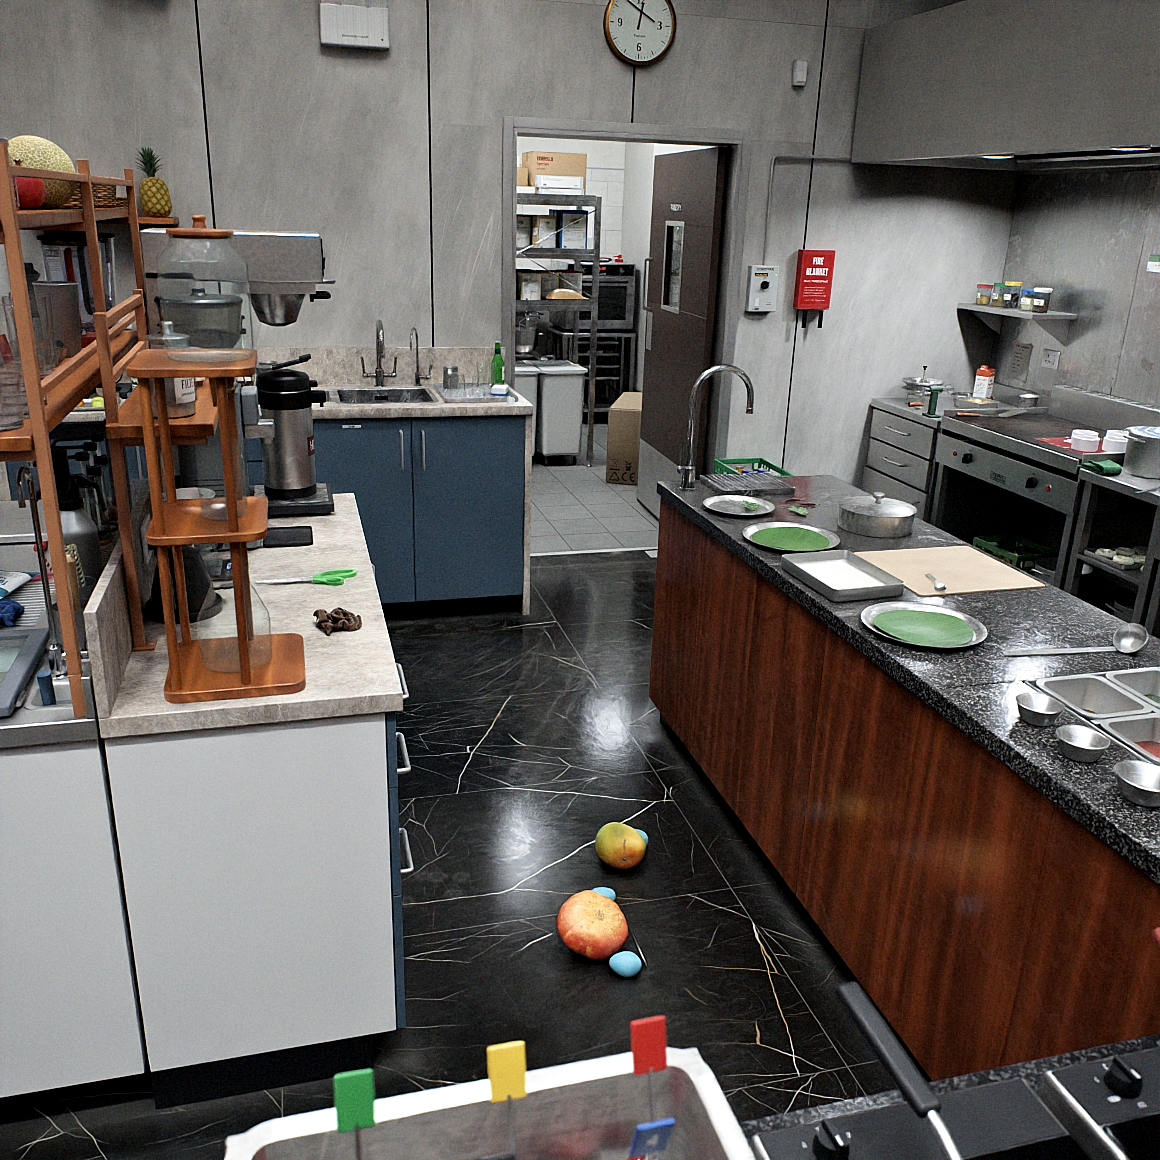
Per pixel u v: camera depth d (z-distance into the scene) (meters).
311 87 4.349
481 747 3.566
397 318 4.752
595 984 2.492
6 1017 1.953
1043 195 5.155
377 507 4.391
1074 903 1.693
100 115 4.184
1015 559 4.703
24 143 2.017
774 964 2.578
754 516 3.114
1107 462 4.019
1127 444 4.018
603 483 7.065
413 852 2.976
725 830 3.132
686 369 5.584
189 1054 2.087
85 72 4.122
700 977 2.526
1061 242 5.054
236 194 4.408
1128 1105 0.997
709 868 2.947
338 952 2.100
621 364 8.944
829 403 5.478
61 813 1.849
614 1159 0.849
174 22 4.145
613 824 2.943
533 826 3.120
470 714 3.795
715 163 5.030
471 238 4.721
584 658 4.300
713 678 3.154
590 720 3.779
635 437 6.927
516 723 3.740
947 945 2.047
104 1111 2.103
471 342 4.877
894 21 4.601
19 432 1.648
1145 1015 1.559
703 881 2.889
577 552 5.623
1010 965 1.861
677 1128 0.846
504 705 3.872
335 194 4.510
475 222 4.703
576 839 3.063
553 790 3.317
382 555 4.466
